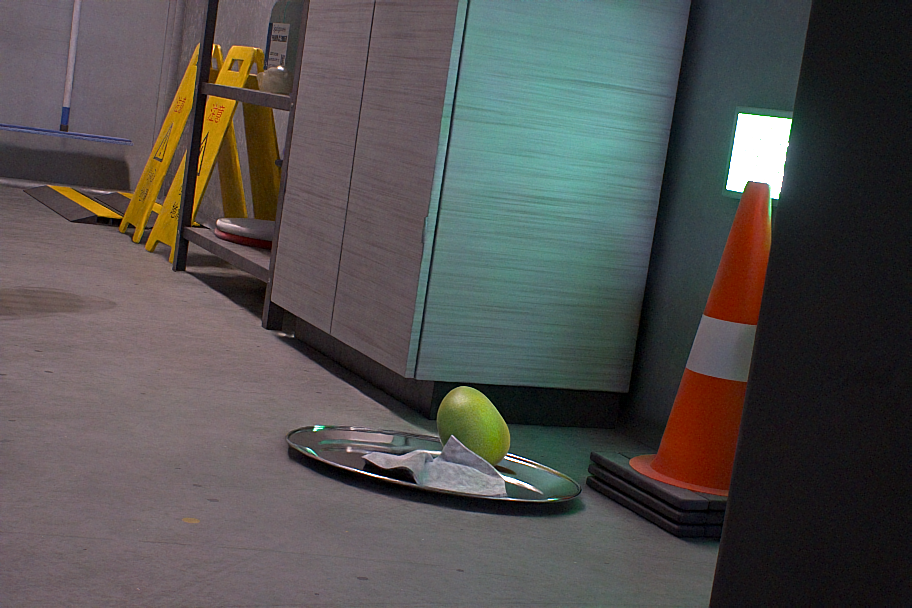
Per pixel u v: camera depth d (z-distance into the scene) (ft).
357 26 9.682
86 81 19.288
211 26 13.289
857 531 0.370
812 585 0.383
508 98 8.546
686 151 8.962
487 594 5.730
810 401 0.389
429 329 8.591
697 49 8.943
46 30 18.988
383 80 9.216
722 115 8.662
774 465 0.400
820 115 0.395
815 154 0.395
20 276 11.862
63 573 5.282
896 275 0.364
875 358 0.369
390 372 9.277
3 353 8.848
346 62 9.809
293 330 11.186
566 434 8.885
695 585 6.239
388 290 8.891
